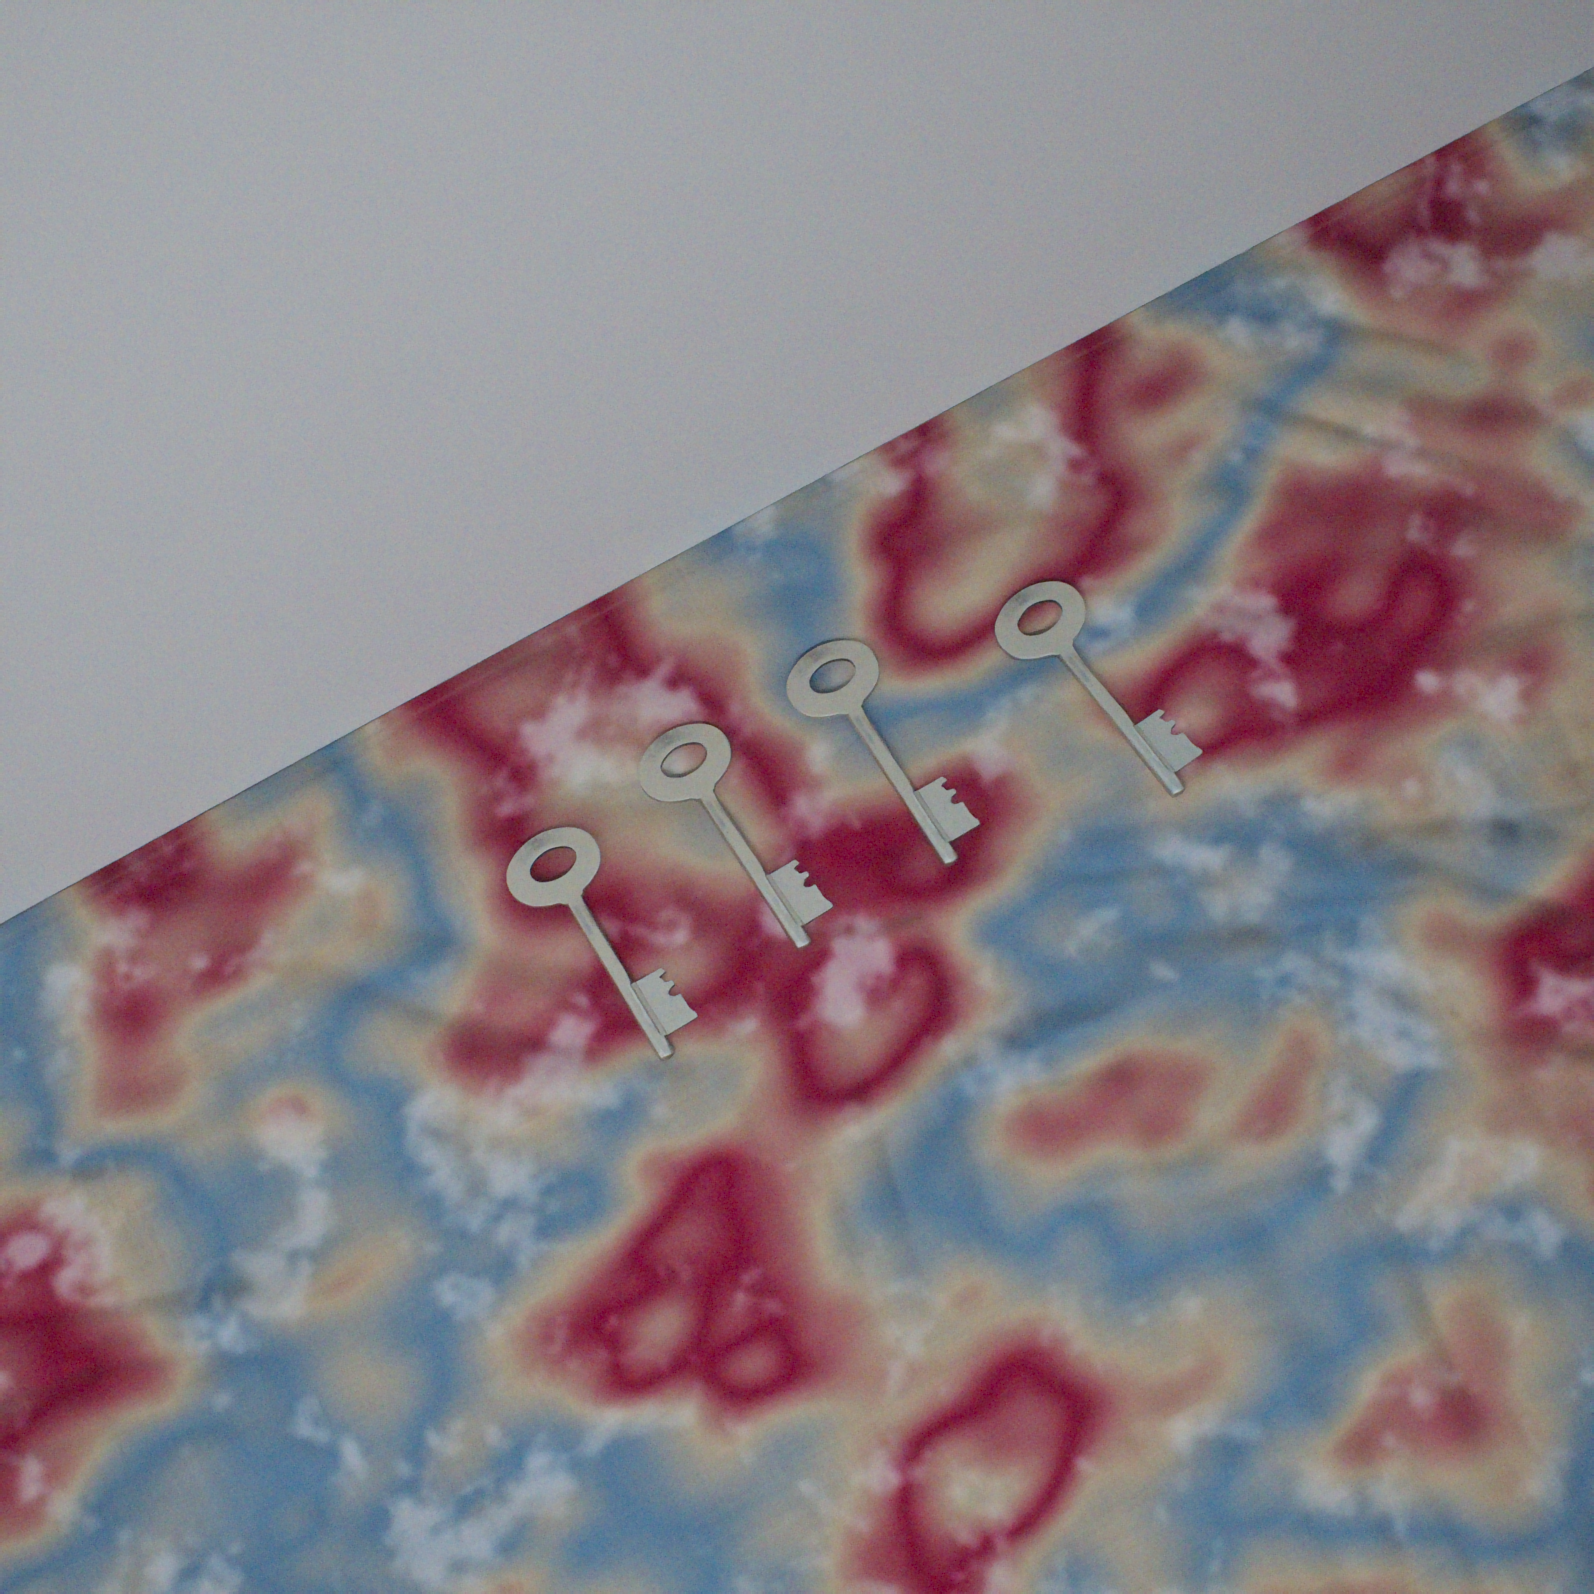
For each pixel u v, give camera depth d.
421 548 0.877
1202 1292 0.877
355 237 0.712
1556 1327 0.861
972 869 0.928
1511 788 0.916
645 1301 0.896
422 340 0.771
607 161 0.739
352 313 0.742
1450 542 0.945
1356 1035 0.897
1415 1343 0.865
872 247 0.851
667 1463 0.880
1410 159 0.987
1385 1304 0.869
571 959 0.934
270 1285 0.911
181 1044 0.940
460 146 0.700
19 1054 0.946
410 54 0.657
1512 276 0.973
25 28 0.583
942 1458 0.870
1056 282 0.934
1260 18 0.844
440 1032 0.932
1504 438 0.954
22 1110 0.940
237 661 0.881
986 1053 0.909
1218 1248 0.881
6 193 0.627
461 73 0.673
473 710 0.966
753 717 0.953
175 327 0.707
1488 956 0.900
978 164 0.838
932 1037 0.912
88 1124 0.935
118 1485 0.897
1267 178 0.944
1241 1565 0.850
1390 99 0.937
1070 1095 0.901
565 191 0.741
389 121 0.676
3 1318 0.918
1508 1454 0.851
